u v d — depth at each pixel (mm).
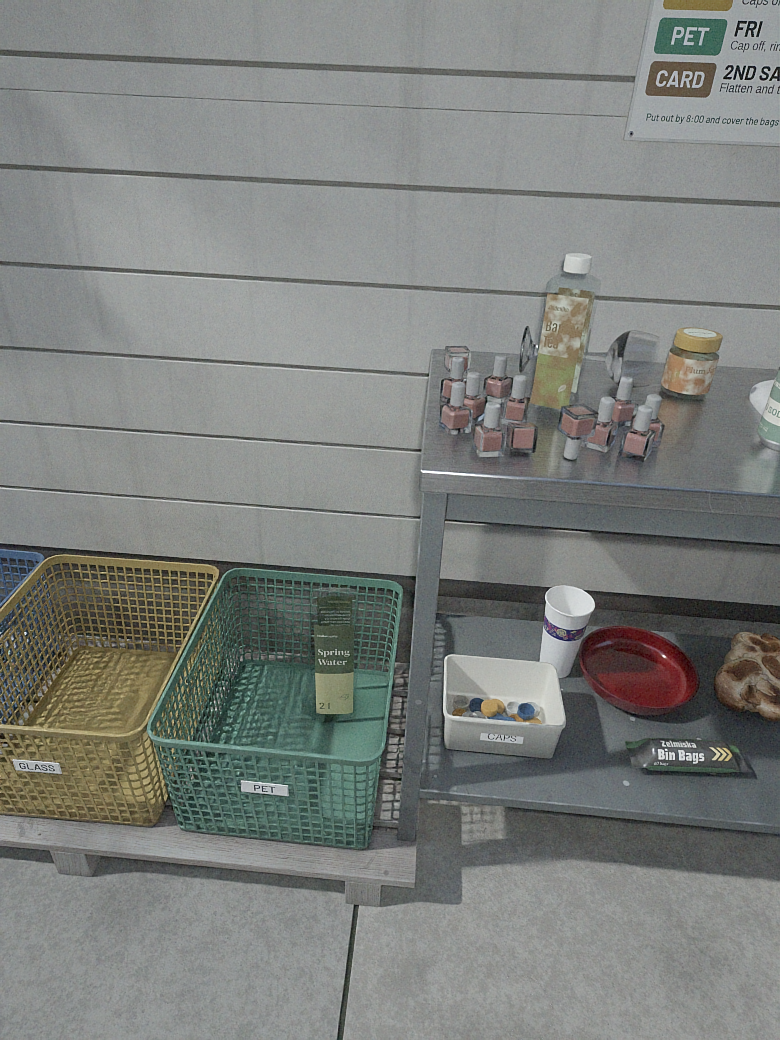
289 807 1194
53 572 1400
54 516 1450
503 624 1433
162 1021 990
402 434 1279
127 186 1092
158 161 1069
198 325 1203
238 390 1261
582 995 1039
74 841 1130
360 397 1248
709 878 1205
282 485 1361
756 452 845
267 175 1066
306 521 1401
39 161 1085
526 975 1059
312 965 1060
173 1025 986
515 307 1139
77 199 1110
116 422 1318
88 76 1017
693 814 1061
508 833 1264
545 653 1288
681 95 962
